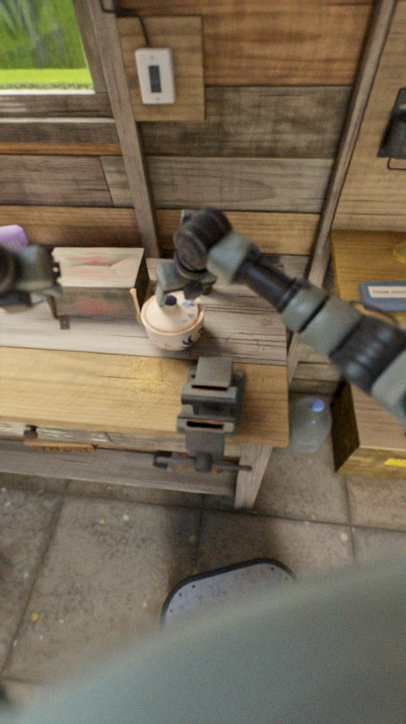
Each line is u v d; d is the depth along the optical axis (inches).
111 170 34.36
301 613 3.63
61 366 31.44
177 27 23.82
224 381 26.27
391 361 16.11
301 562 50.41
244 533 52.97
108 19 23.88
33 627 46.95
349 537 52.13
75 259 34.44
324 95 27.43
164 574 50.10
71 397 29.42
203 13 24.37
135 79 26.52
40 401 29.29
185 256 20.92
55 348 32.78
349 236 33.87
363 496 55.55
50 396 29.56
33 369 31.35
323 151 31.02
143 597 48.54
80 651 45.27
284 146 31.01
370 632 3.51
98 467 50.51
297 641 3.49
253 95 27.94
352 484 56.73
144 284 35.95
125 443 34.09
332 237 33.91
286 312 18.66
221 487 48.17
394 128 25.54
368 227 33.92
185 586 40.58
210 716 3.19
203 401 23.45
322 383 61.92
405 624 3.54
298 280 18.36
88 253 34.95
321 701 3.23
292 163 31.87
